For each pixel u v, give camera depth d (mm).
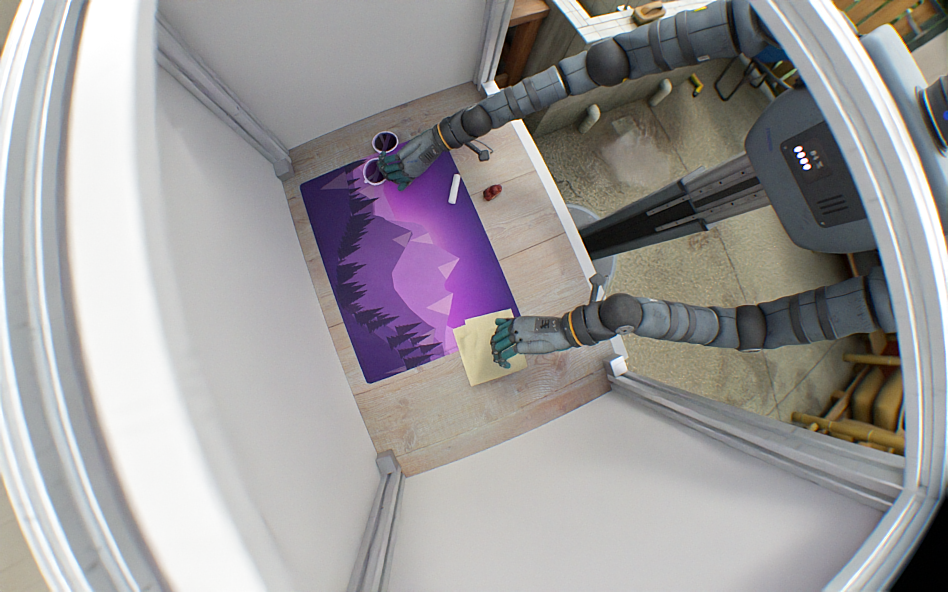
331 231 736
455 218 728
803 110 235
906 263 101
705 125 1552
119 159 87
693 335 397
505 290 696
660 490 315
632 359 1365
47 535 81
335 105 692
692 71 1439
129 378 74
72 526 86
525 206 729
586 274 699
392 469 610
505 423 650
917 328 93
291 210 753
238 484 80
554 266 703
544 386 659
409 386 673
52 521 79
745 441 287
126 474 69
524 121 1515
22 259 117
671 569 204
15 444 86
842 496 141
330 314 707
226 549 65
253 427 319
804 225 281
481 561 332
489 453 618
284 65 522
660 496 305
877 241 118
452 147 613
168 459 70
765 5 143
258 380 370
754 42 252
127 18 100
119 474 151
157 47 343
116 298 79
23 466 84
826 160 225
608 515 321
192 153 402
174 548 65
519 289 698
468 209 731
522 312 689
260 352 402
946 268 75
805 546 131
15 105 122
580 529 320
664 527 258
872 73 100
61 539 78
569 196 1513
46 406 109
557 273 700
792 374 1271
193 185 383
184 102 413
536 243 714
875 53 134
